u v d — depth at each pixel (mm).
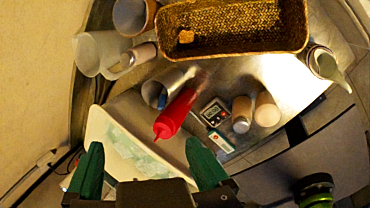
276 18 296
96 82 563
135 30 355
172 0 358
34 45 265
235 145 494
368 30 218
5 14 144
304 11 202
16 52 223
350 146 322
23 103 326
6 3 132
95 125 463
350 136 312
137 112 457
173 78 392
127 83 528
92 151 121
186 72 438
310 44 253
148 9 280
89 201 65
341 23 338
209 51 336
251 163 1598
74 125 692
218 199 78
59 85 459
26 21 203
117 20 323
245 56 365
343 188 388
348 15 266
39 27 248
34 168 525
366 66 756
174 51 371
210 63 404
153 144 411
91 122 423
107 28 454
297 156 408
